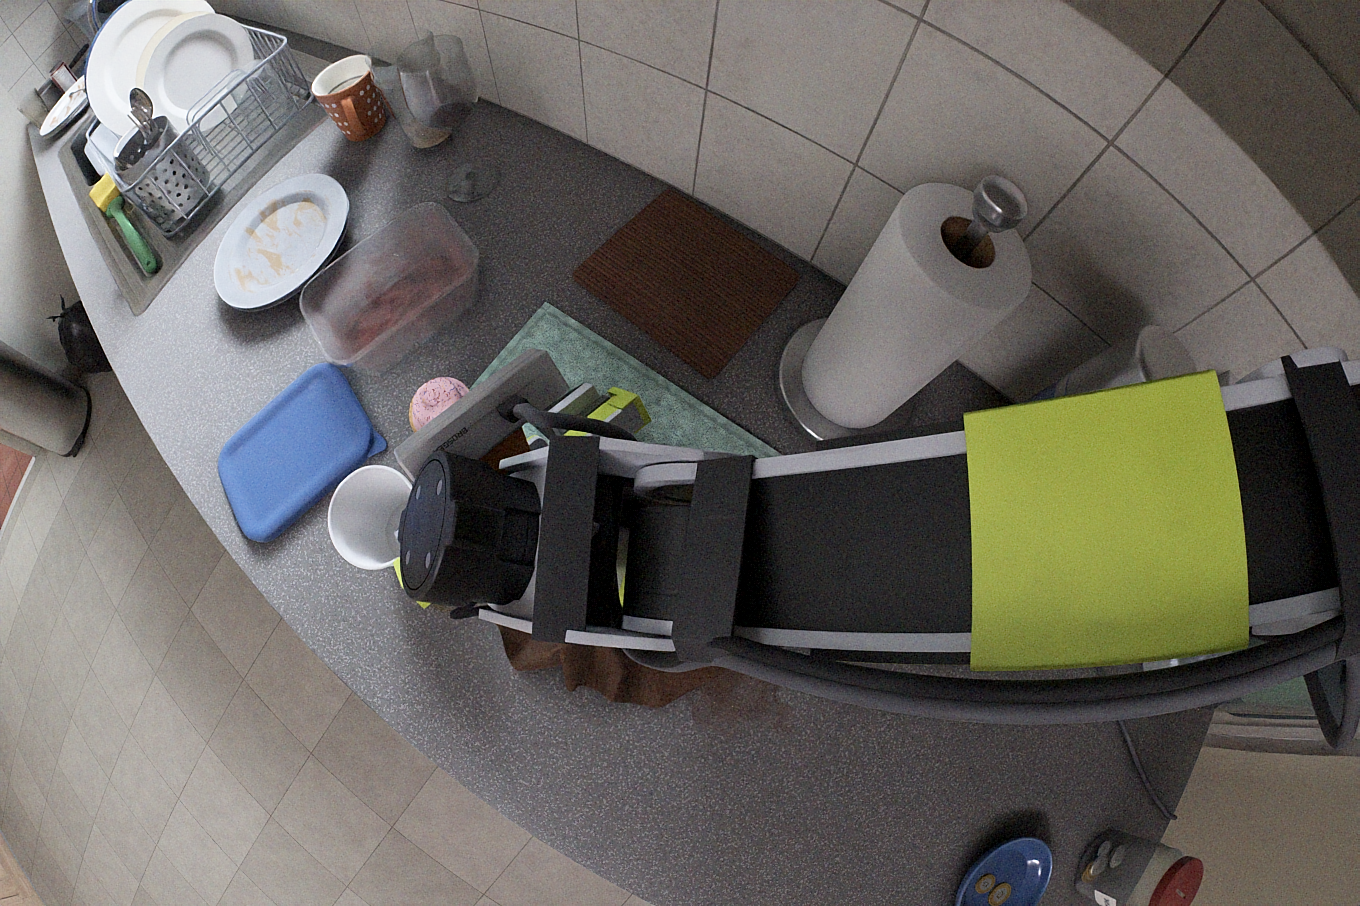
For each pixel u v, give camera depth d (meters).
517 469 0.230
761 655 0.140
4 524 1.125
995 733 0.409
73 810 0.805
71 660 1.027
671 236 0.560
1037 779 0.391
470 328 0.517
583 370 0.504
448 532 0.176
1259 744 0.686
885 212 0.441
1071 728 0.408
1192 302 0.286
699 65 0.419
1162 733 0.399
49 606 1.072
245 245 0.527
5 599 1.026
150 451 1.319
